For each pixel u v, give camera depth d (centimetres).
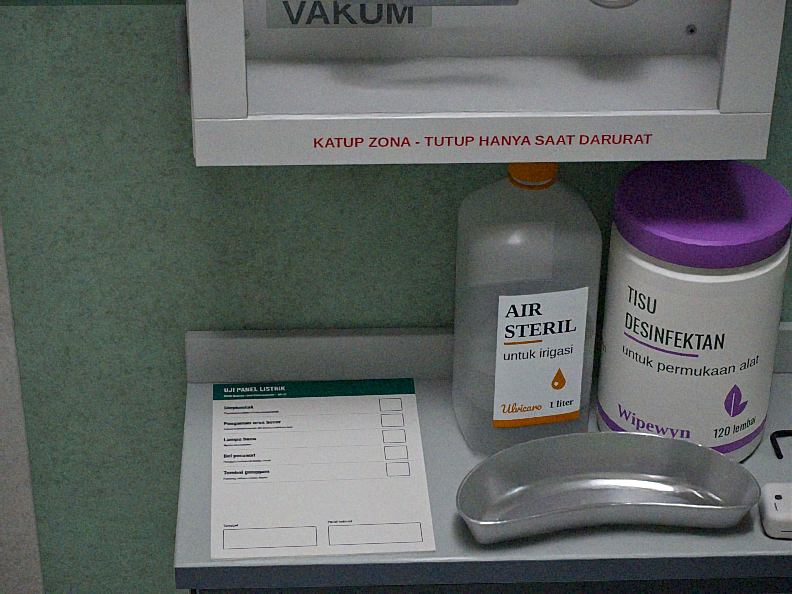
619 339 135.0
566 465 136.6
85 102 134.8
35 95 134.4
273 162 122.7
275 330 145.5
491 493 134.3
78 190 138.6
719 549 131.5
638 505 130.1
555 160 123.5
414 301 144.8
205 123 121.0
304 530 132.3
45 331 144.9
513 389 135.6
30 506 153.3
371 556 130.5
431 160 123.1
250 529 132.4
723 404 134.5
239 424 142.1
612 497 135.8
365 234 141.5
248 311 144.7
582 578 131.7
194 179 138.5
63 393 148.0
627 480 136.9
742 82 121.0
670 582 133.8
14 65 133.1
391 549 130.8
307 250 142.0
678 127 122.6
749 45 119.7
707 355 132.0
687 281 129.1
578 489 136.5
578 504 135.1
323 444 140.2
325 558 130.3
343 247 142.0
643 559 131.0
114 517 154.7
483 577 131.3
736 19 118.7
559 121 122.0
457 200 140.3
